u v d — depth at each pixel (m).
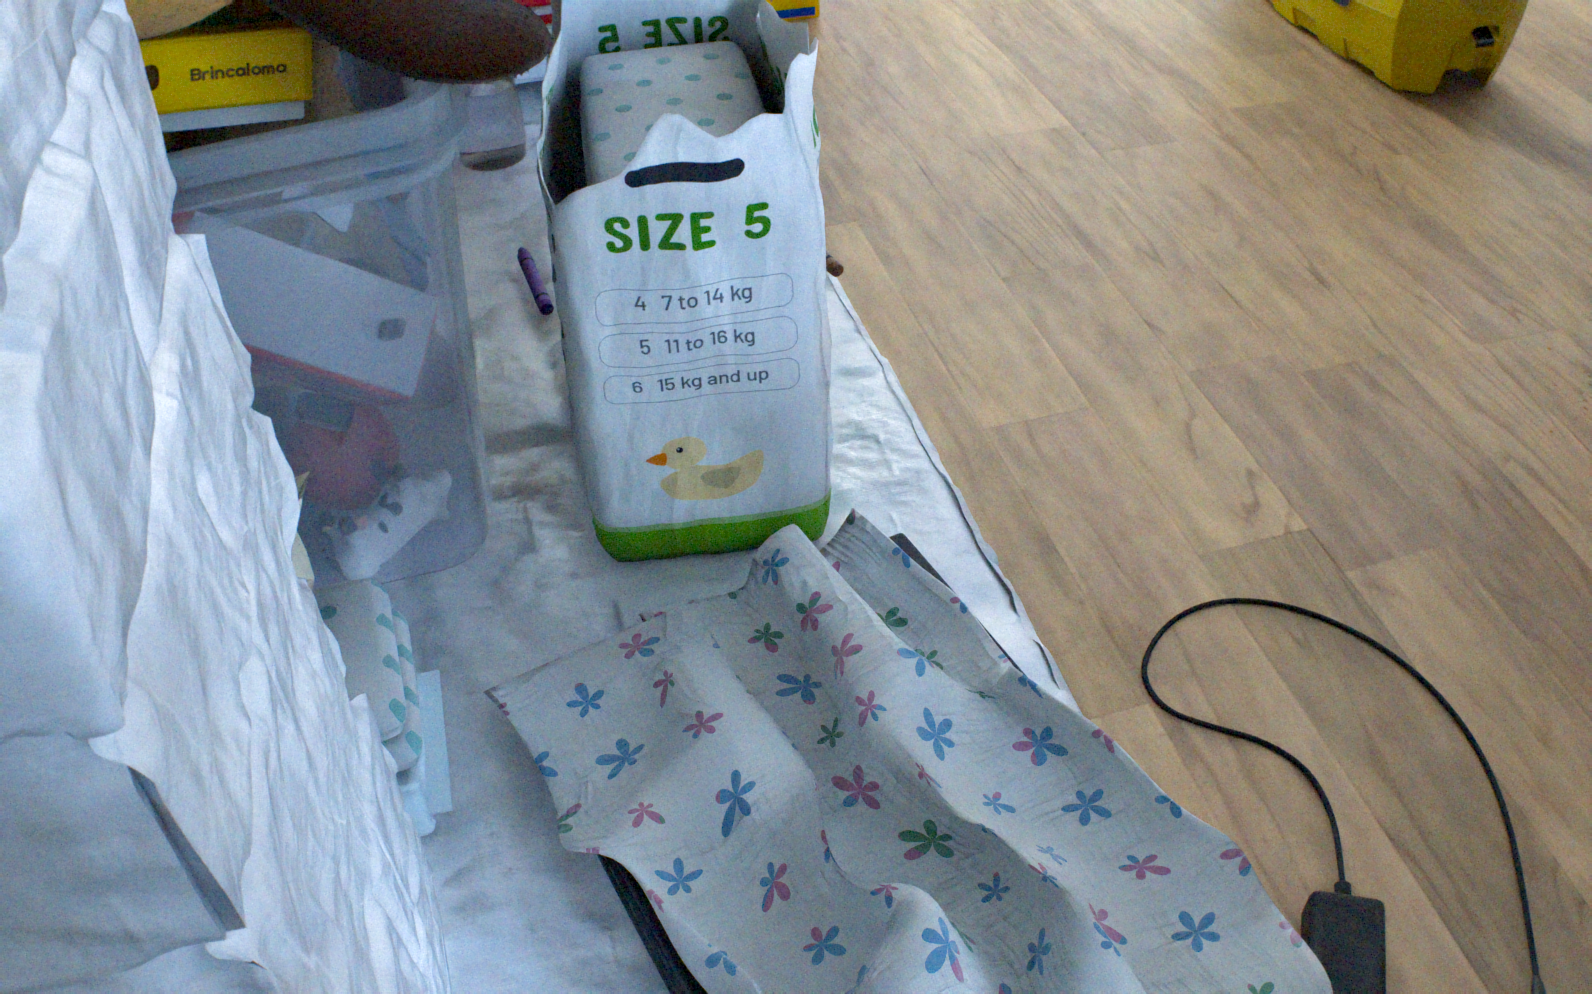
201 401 0.369
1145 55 1.700
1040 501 1.099
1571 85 1.669
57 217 0.253
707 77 0.780
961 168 1.487
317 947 0.364
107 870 0.267
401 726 0.626
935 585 0.735
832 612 0.700
